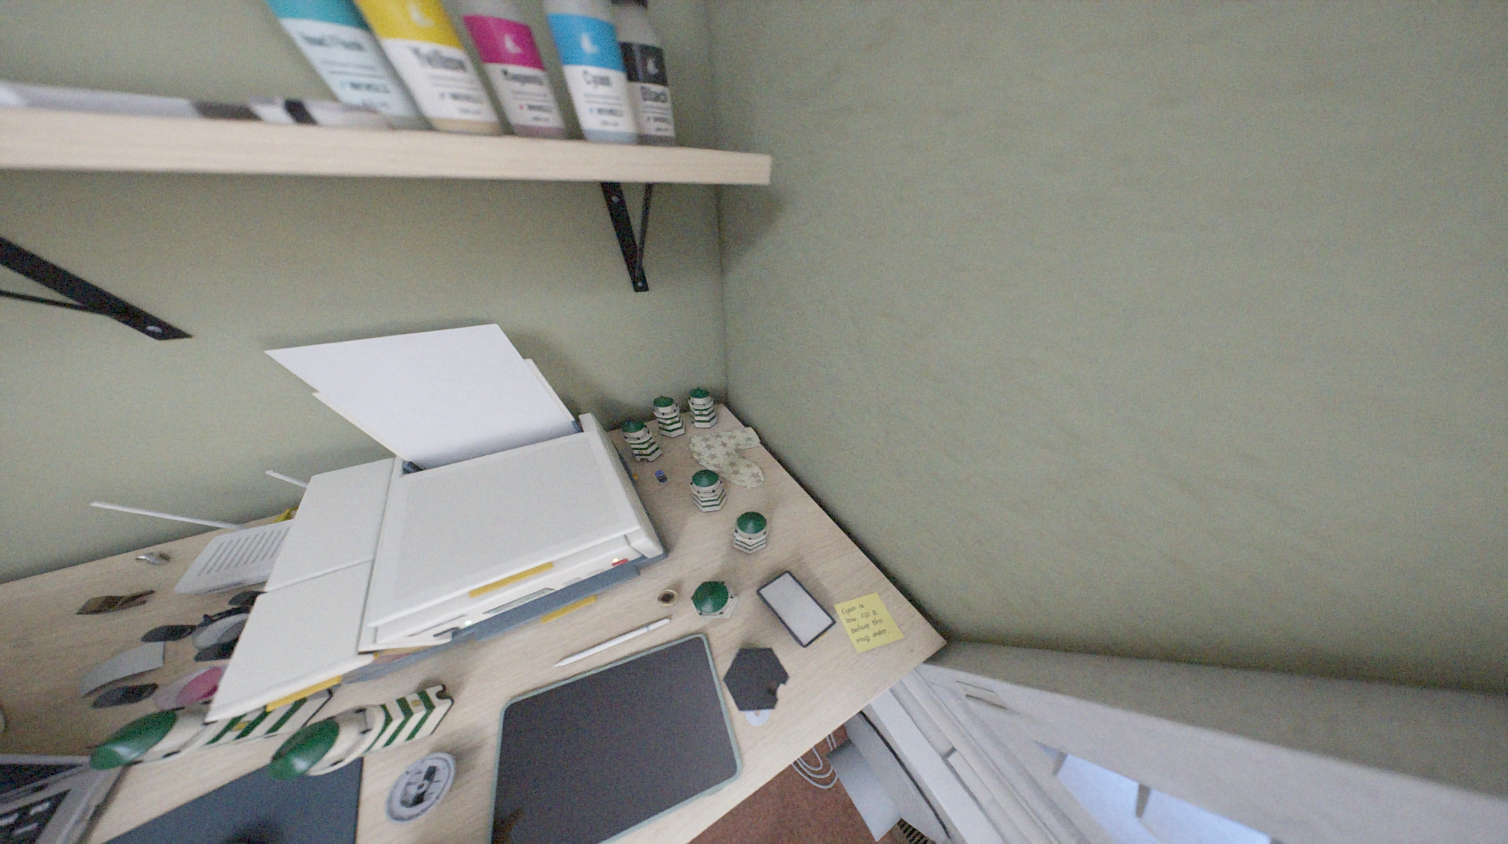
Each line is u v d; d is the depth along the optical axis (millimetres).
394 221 328
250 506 512
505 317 448
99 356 316
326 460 504
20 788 289
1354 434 131
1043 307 197
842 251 305
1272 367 140
